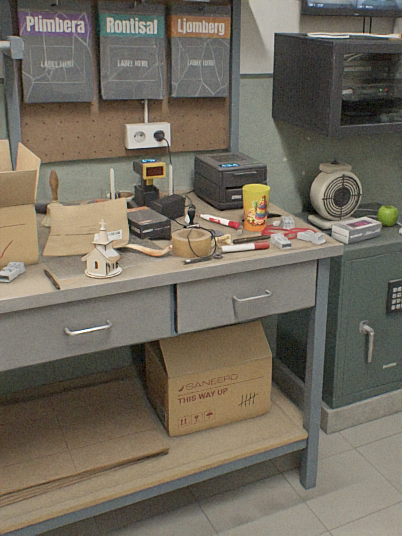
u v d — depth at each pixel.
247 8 2.399
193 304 1.842
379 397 2.655
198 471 2.044
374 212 2.793
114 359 2.544
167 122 2.354
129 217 2.015
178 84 2.274
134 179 2.378
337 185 2.519
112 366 2.548
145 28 2.164
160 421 2.238
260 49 2.469
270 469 2.379
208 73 2.313
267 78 2.517
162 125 2.305
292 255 1.937
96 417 2.184
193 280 1.820
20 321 1.621
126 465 2.023
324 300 2.085
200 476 2.060
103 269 1.701
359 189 2.571
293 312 2.723
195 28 2.246
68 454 2.008
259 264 1.890
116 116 2.261
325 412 2.562
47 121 2.158
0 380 2.351
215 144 2.467
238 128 2.468
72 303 1.672
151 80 2.223
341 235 2.431
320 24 2.560
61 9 2.029
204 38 2.270
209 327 1.908
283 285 1.972
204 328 1.901
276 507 2.205
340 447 2.511
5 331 1.610
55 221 2.010
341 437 2.568
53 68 2.063
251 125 2.541
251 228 2.079
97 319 1.717
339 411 2.568
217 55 2.309
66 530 2.074
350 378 2.563
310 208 2.783
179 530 2.094
